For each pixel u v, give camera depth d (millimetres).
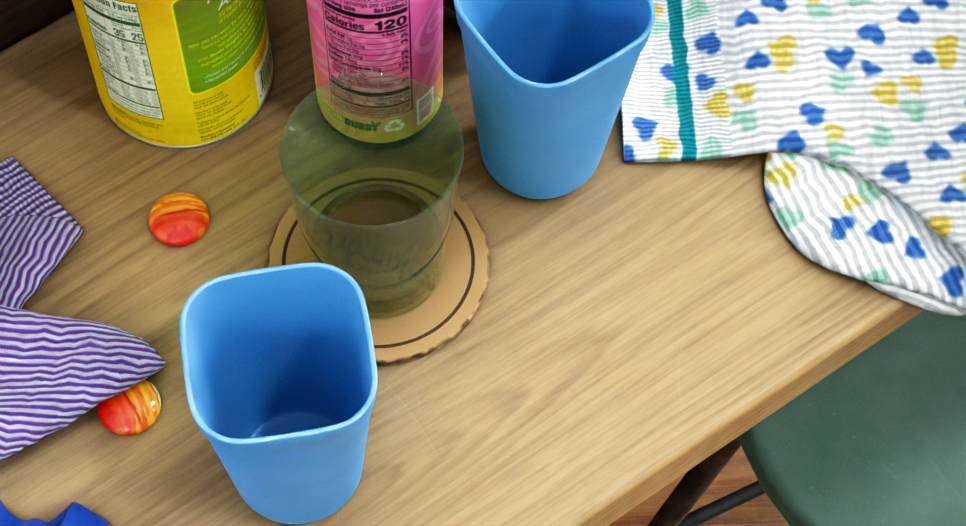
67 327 708
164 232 736
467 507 688
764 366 711
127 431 701
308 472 629
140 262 736
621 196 745
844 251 723
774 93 749
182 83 717
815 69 753
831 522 1003
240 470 625
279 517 674
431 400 707
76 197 749
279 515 671
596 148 717
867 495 1009
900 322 742
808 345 714
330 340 656
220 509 690
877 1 766
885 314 721
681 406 704
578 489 691
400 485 693
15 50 781
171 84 717
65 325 709
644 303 724
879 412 1030
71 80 774
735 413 704
